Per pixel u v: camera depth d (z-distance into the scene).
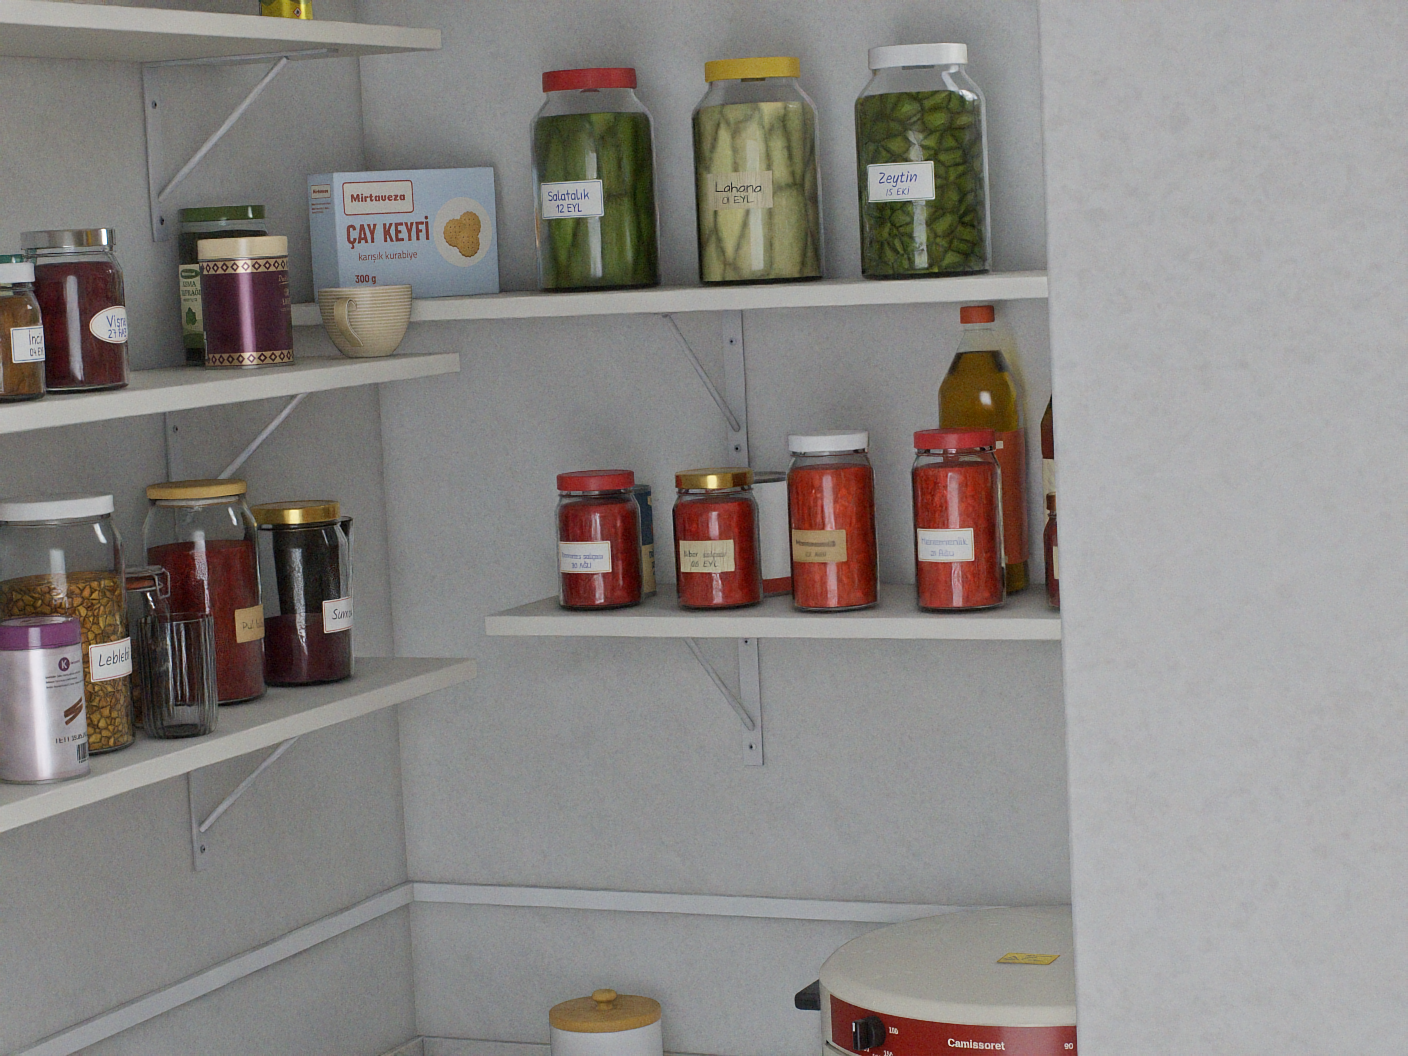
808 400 3.237
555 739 3.394
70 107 2.916
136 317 3.012
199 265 2.939
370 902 3.384
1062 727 3.165
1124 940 0.840
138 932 3.007
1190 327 0.815
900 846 3.249
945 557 2.946
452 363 3.072
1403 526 0.798
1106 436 0.827
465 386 3.392
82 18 2.512
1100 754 0.837
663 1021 3.379
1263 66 0.800
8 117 2.829
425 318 3.108
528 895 3.413
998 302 3.145
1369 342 0.797
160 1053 3.040
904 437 3.199
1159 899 0.834
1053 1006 2.721
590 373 3.332
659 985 3.376
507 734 3.417
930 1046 2.749
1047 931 2.967
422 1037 3.486
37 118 2.869
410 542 3.439
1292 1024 0.824
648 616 3.048
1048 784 3.178
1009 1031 2.716
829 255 3.211
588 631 3.073
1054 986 2.772
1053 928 2.979
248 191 3.196
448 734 3.446
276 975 3.234
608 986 3.400
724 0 3.227
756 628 3.002
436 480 3.418
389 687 2.954
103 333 2.583
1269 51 0.799
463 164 3.365
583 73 3.113
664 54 3.259
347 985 3.364
